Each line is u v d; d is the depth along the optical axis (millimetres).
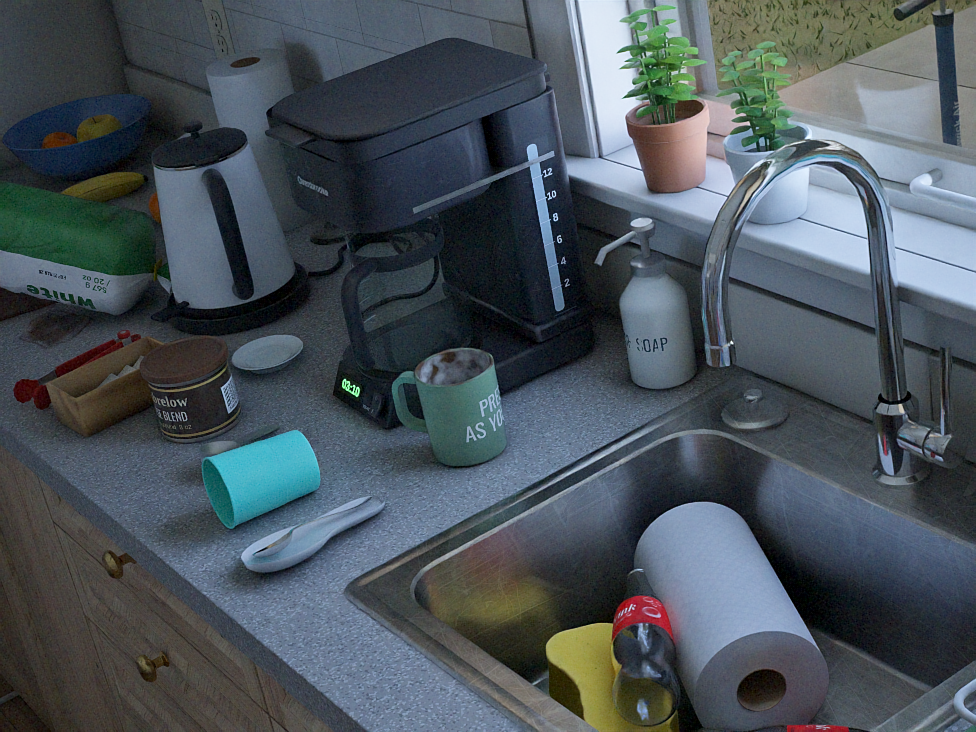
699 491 1828
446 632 1570
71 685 2584
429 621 1589
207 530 1805
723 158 1923
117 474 1946
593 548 1780
